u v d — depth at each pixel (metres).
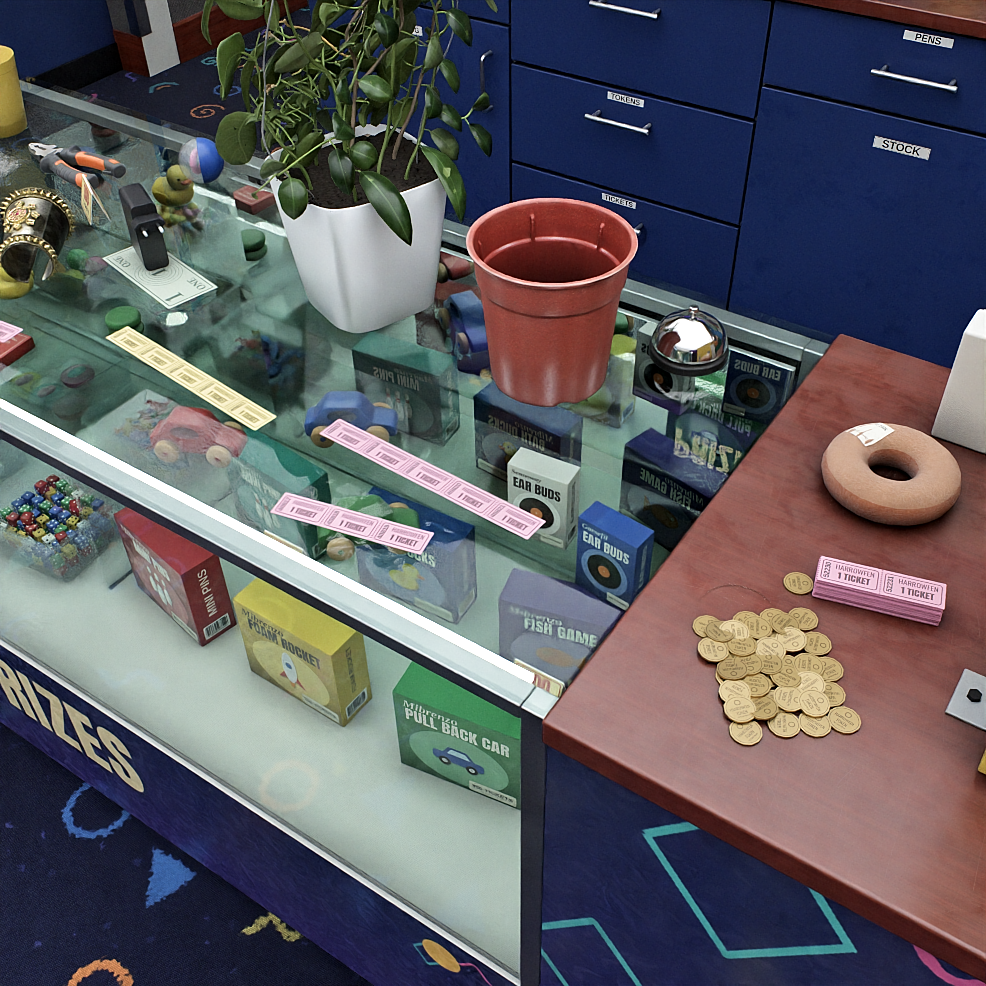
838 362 1.183
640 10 2.312
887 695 0.863
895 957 0.783
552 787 0.920
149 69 4.077
